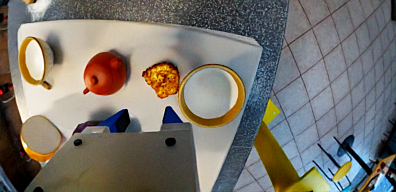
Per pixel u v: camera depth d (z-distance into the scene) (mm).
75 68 326
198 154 417
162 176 65
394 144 1385
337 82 1216
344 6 901
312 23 1020
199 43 307
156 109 365
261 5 277
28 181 1046
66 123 390
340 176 1180
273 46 310
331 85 1233
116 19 292
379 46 985
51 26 280
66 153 77
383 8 760
